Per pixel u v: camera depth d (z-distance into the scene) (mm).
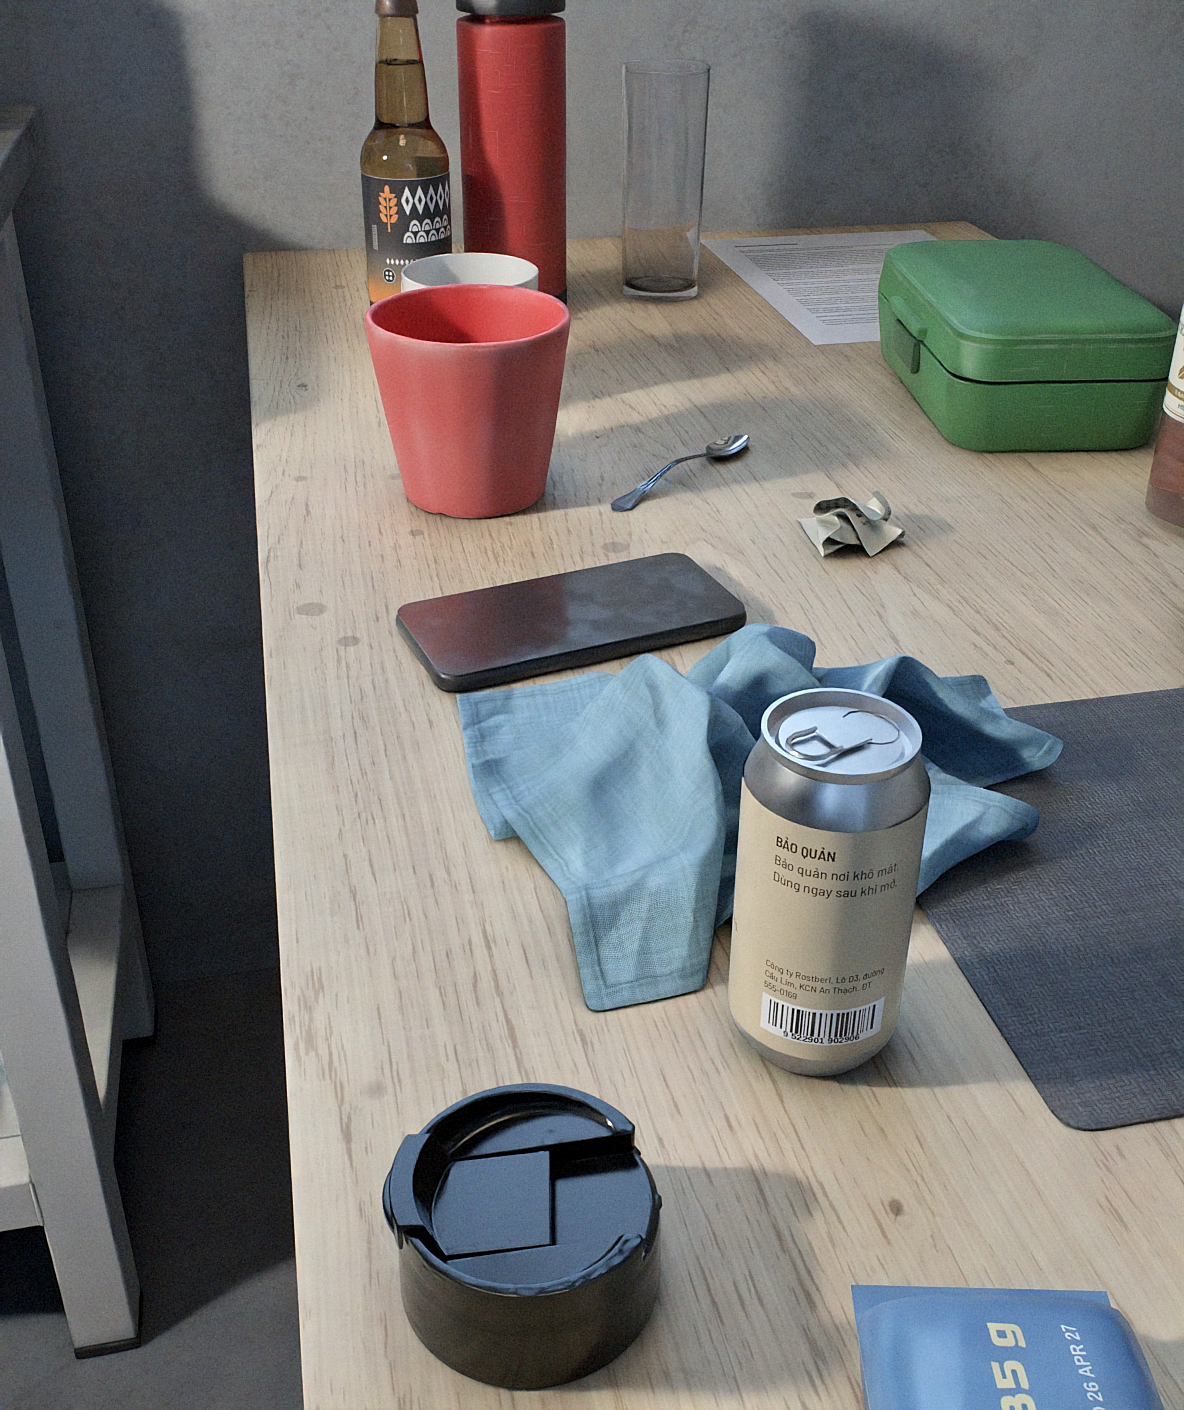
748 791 407
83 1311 1173
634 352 1025
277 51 1173
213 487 1333
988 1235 392
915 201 1352
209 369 1281
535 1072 441
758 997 429
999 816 525
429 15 1186
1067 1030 457
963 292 888
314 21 1169
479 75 1002
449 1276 341
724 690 544
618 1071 441
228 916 1560
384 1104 429
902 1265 384
